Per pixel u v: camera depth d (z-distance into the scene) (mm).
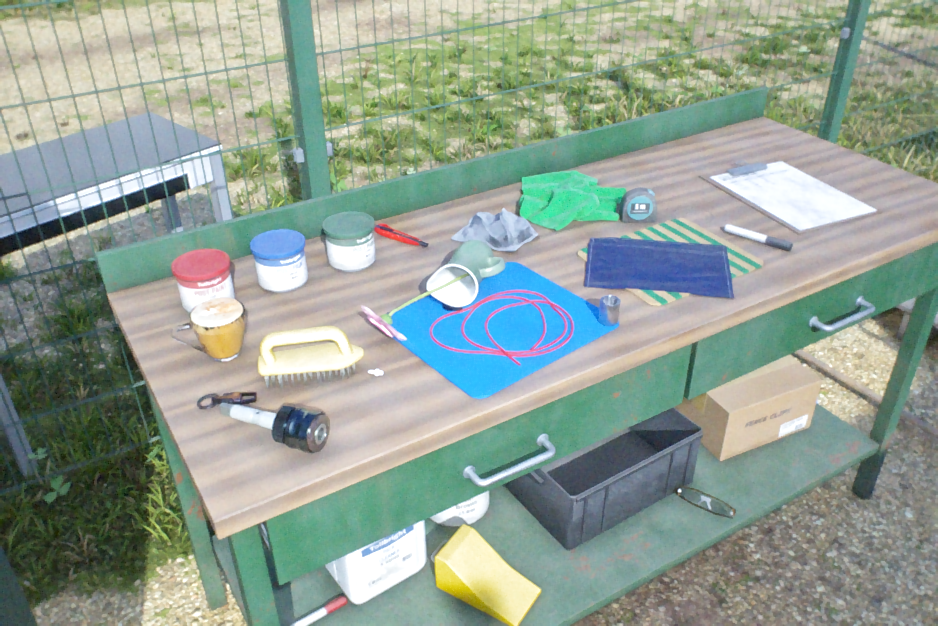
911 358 2001
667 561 1846
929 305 1919
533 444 1349
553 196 1749
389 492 1222
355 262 1561
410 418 1218
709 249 1621
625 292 1502
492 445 1295
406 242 1661
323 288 1524
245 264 1601
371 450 1161
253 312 1459
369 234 1556
